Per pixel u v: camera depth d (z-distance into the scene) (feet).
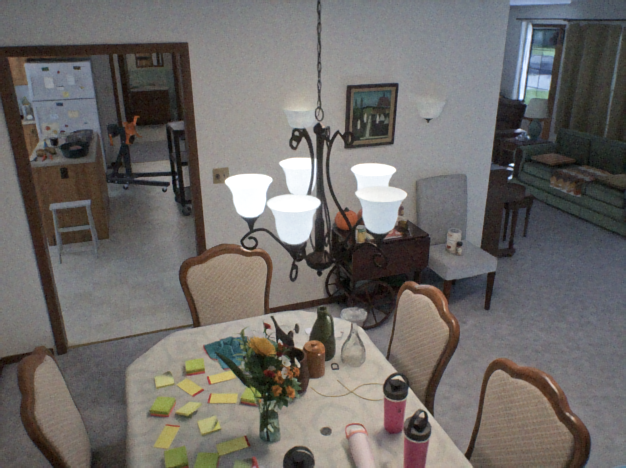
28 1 9.878
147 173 25.218
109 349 12.658
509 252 17.207
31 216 11.178
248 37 11.443
